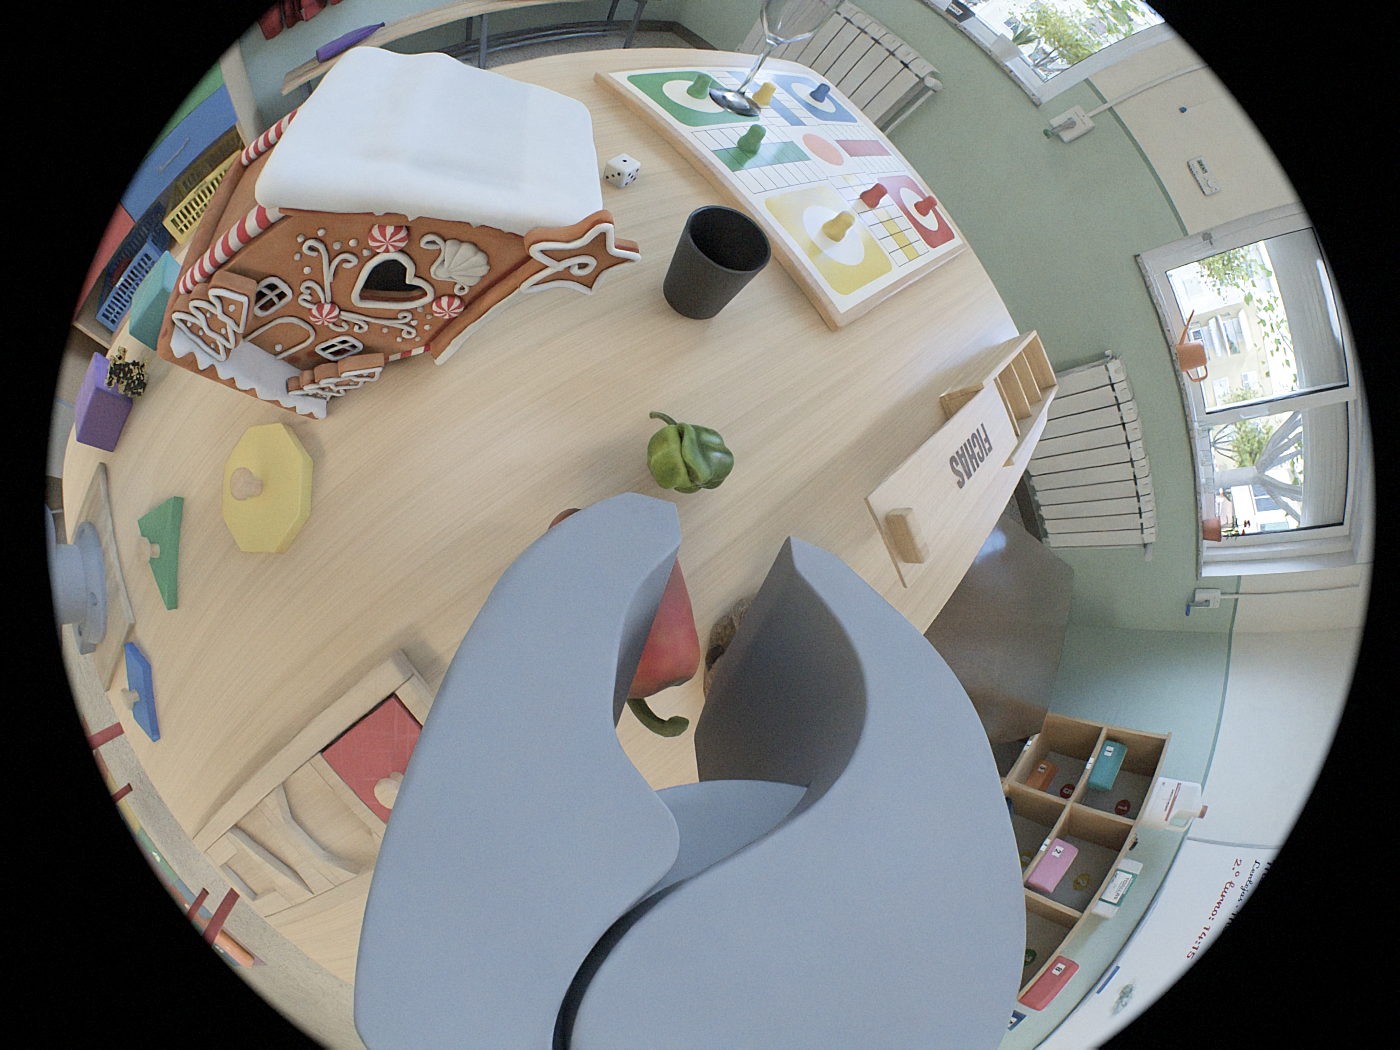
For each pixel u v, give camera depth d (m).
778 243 0.263
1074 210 0.704
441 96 0.068
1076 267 0.835
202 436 0.107
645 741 0.211
